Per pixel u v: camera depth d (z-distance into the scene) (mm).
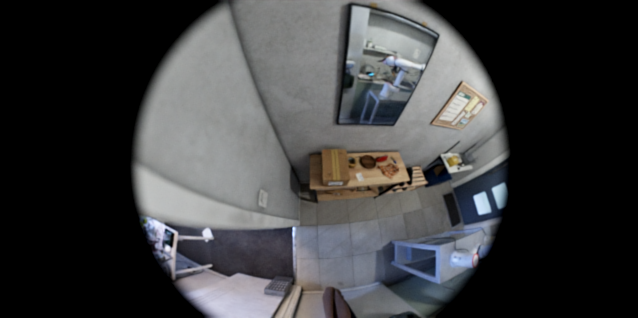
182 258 904
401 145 1003
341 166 839
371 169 980
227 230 1350
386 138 912
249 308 468
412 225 1366
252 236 1344
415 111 642
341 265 1178
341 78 494
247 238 1323
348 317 428
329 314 487
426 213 1430
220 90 267
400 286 824
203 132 227
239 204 375
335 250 1281
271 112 649
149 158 88
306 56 396
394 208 1523
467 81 341
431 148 1053
